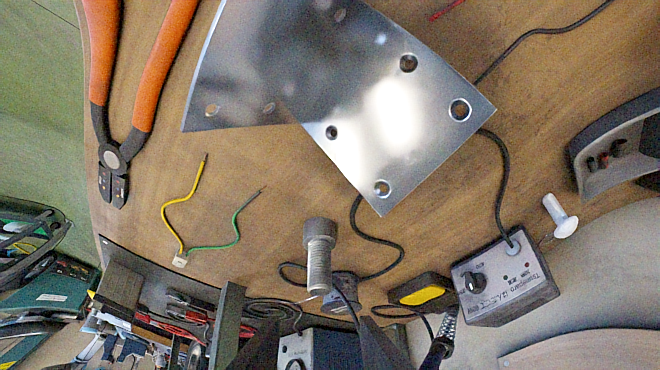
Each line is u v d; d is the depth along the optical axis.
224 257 0.271
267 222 0.227
